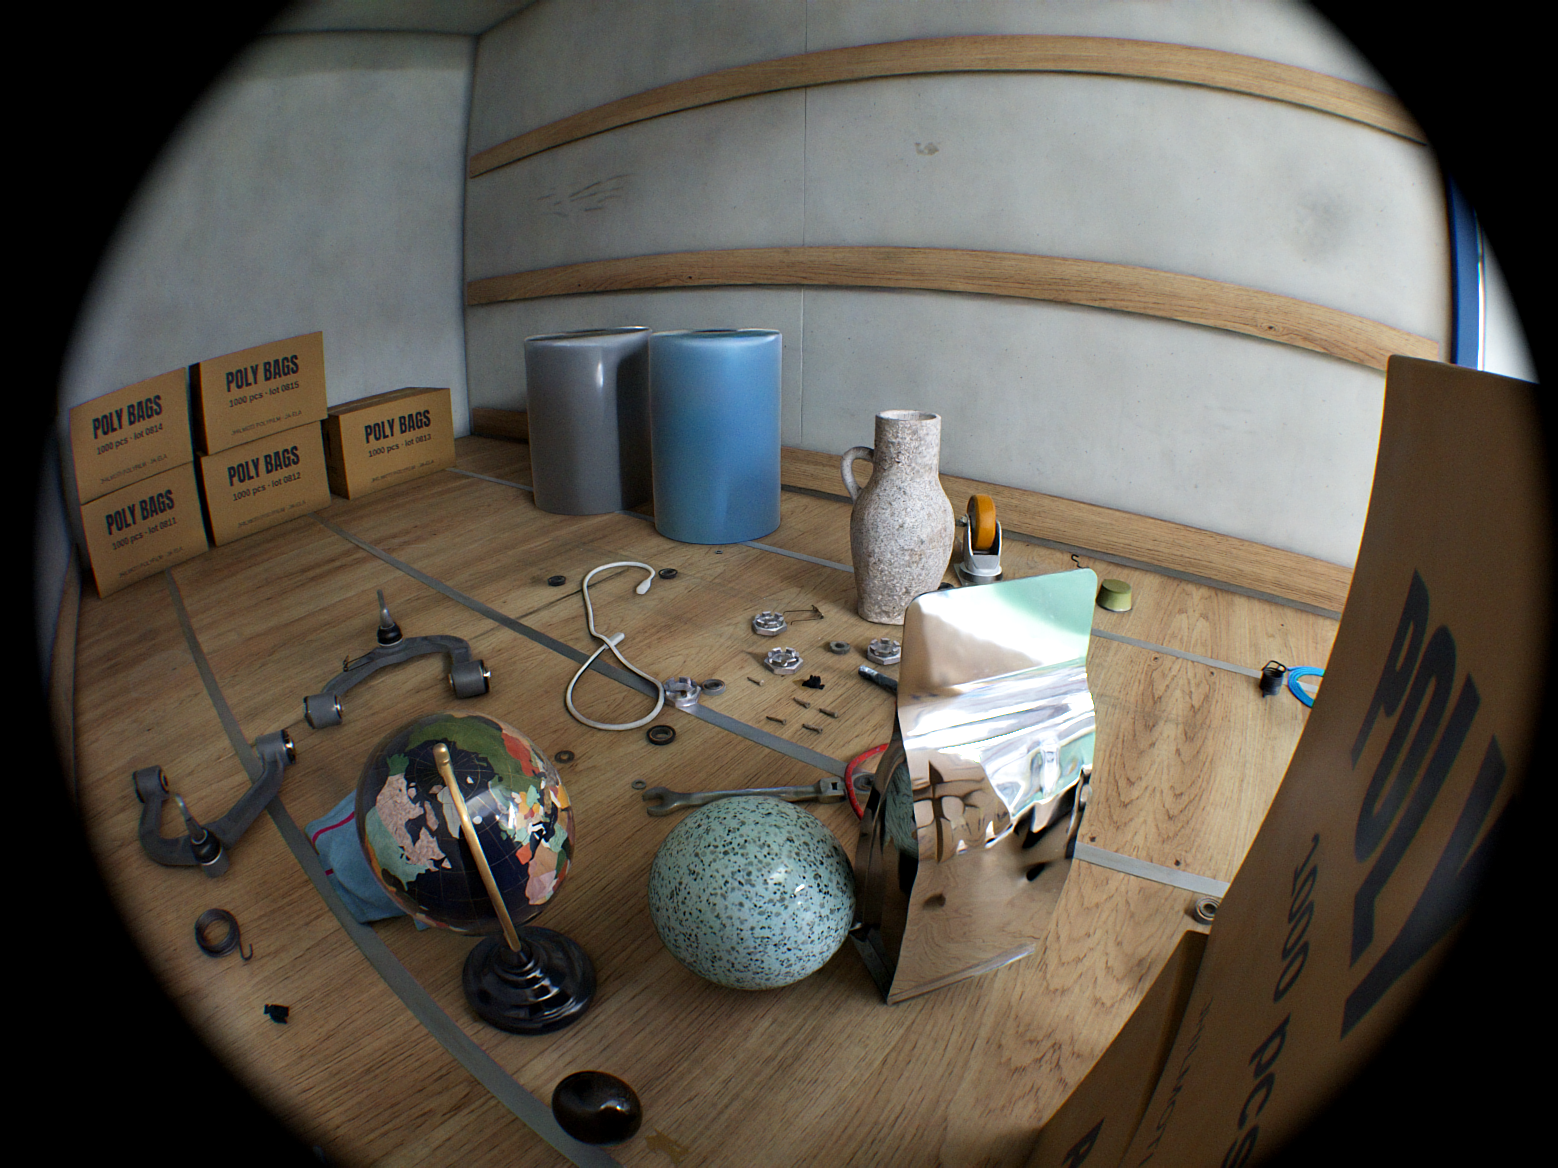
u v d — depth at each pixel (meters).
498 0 1.570
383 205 1.866
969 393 1.407
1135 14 0.892
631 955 0.510
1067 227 1.171
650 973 0.494
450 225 2.131
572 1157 0.317
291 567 1.258
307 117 1.456
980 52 1.095
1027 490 1.397
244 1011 0.340
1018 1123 0.349
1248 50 0.793
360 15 1.320
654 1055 0.417
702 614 1.112
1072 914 0.544
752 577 1.249
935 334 1.405
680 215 1.652
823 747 0.798
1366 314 0.873
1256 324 1.010
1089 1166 0.171
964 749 0.412
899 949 0.468
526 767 0.381
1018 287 1.255
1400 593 0.123
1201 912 0.508
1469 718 0.066
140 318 1.204
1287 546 1.111
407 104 1.765
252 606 1.072
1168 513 1.244
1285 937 0.125
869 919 0.525
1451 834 0.059
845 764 0.767
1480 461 0.077
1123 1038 0.261
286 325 1.708
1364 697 0.136
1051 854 0.451
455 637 0.963
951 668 0.412
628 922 0.545
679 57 1.481
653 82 1.551
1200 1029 0.161
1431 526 0.105
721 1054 0.423
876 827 0.492
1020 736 0.423
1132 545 1.290
